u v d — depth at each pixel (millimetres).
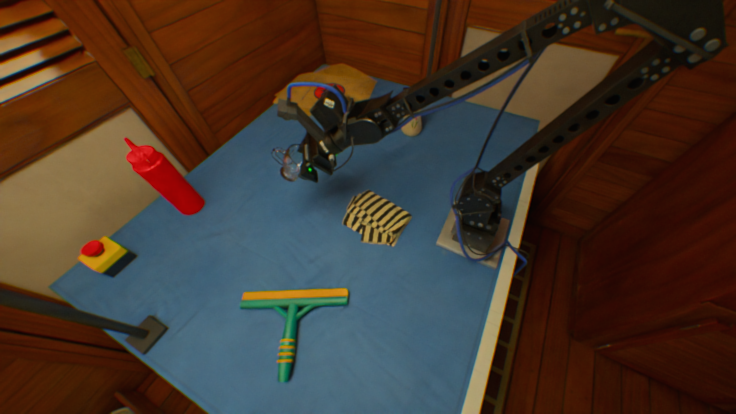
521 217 760
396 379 538
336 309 617
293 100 1091
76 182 743
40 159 667
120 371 1064
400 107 474
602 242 1296
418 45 1175
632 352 1023
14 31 568
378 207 755
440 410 508
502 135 958
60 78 640
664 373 1038
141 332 563
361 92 1120
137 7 711
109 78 716
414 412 507
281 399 521
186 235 734
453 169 865
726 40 766
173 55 824
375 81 1165
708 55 273
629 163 1129
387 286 647
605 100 387
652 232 999
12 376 768
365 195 790
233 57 995
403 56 1243
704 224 803
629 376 1179
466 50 1134
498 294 636
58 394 894
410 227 742
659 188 1060
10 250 679
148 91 804
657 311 838
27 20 571
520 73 1104
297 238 725
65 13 610
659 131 998
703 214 820
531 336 1275
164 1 757
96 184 784
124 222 888
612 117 1030
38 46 604
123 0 676
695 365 907
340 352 566
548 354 1231
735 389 905
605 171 1201
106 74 708
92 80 689
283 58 1205
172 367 554
